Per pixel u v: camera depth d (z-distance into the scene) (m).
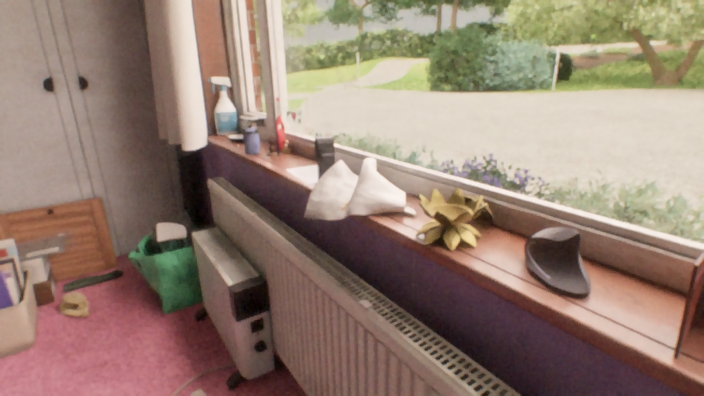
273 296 1.193
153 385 1.320
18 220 1.888
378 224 0.756
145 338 1.552
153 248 1.895
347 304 0.790
